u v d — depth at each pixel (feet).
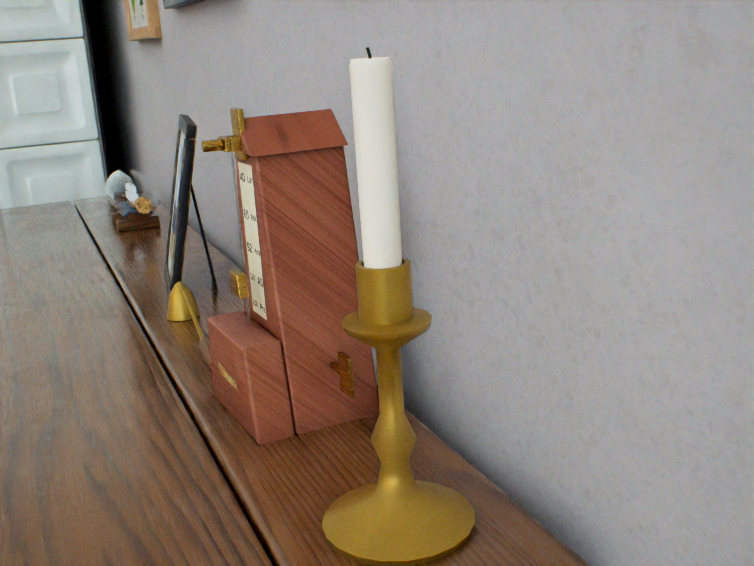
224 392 2.232
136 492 1.862
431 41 1.942
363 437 2.050
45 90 6.195
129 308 3.203
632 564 1.556
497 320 1.870
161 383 2.460
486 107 1.769
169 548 1.645
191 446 2.060
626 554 1.568
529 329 1.754
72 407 2.332
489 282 1.876
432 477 1.846
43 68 6.167
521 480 1.886
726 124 1.187
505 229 1.777
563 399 1.679
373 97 1.429
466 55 1.809
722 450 1.297
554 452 1.741
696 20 1.206
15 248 4.325
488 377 1.951
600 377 1.555
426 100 2.012
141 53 5.737
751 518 1.263
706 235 1.256
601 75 1.416
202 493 1.840
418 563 1.547
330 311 2.104
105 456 2.037
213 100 4.019
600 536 1.637
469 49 1.794
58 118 6.280
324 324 2.099
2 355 2.776
